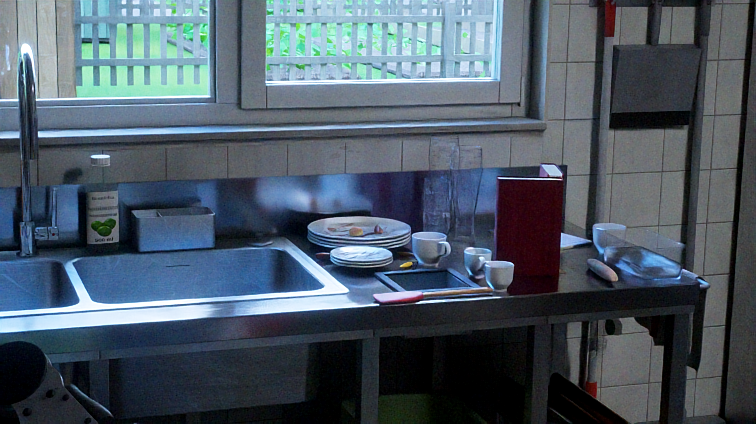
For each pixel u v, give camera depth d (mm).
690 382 4080
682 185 3939
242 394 3048
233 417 3647
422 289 3223
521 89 3796
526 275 3218
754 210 3906
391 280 3127
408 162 3662
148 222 3337
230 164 3510
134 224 3361
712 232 4002
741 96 3943
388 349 3750
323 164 3588
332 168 3598
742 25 3898
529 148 3765
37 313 2826
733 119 3949
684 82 3825
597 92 3796
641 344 4001
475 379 3853
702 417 4079
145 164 3441
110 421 1086
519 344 3875
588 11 3740
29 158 3044
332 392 3723
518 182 3174
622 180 3875
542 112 3763
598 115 3811
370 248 3329
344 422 3355
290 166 3561
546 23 3716
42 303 3281
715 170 3964
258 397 3062
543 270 3216
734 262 4046
